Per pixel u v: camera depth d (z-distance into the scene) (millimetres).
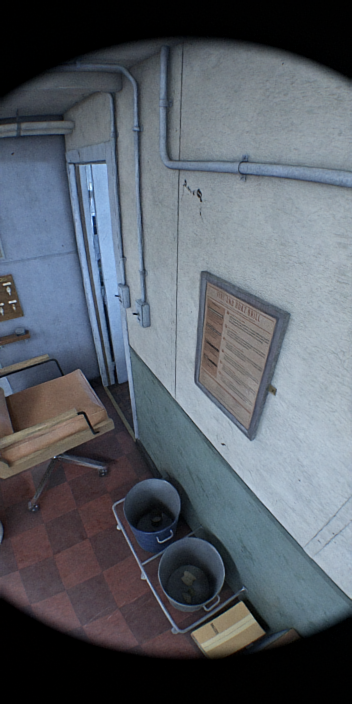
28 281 1907
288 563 833
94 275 2105
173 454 1501
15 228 1689
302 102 393
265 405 716
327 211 431
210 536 1406
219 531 1271
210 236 703
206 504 1305
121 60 670
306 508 688
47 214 1757
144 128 803
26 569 1388
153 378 1397
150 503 1661
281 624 1009
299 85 383
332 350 504
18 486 1823
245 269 633
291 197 478
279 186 491
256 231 572
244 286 653
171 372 1177
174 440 1416
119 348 2541
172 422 1361
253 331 659
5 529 1566
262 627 1203
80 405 1651
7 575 1334
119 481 1926
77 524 1652
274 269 563
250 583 1150
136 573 1444
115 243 1283
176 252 860
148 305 1166
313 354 543
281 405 664
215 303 755
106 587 1368
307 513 689
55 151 1584
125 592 1355
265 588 1034
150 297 1140
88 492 1840
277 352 612
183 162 663
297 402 617
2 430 1334
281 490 760
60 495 1803
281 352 615
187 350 998
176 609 1299
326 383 536
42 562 1437
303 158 432
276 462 745
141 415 1840
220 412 927
